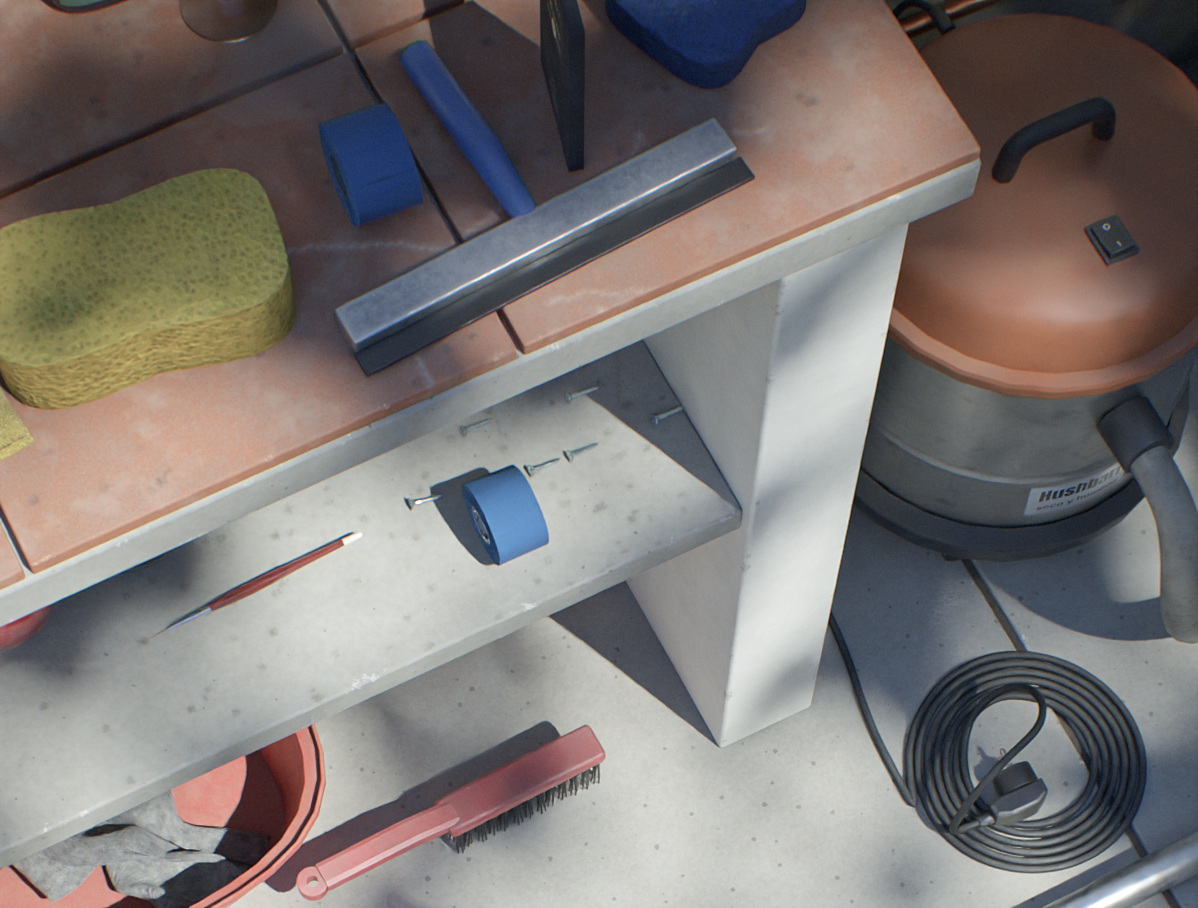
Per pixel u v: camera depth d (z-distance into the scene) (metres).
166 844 2.409
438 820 2.381
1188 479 2.566
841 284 1.790
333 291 1.616
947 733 2.479
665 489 2.067
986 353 2.186
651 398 2.091
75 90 1.658
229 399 1.593
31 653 2.021
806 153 1.649
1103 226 2.151
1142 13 2.586
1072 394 2.200
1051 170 2.175
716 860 2.444
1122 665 2.506
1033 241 2.154
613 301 1.616
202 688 2.013
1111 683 2.501
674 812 2.458
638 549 2.051
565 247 1.619
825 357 1.874
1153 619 2.521
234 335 1.576
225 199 1.577
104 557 1.586
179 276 1.561
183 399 1.593
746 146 1.650
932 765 2.471
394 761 2.470
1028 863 2.439
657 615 2.468
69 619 2.029
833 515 2.124
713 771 2.470
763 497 2.032
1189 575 2.296
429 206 1.635
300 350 1.604
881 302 1.840
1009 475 2.350
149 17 1.675
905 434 2.349
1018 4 2.467
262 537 2.051
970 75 2.202
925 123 1.657
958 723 2.480
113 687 2.013
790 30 1.677
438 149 1.647
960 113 2.190
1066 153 2.180
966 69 2.203
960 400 2.256
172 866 2.415
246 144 1.647
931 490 2.407
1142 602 2.526
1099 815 2.455
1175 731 2.487
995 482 2.364
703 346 1.971
